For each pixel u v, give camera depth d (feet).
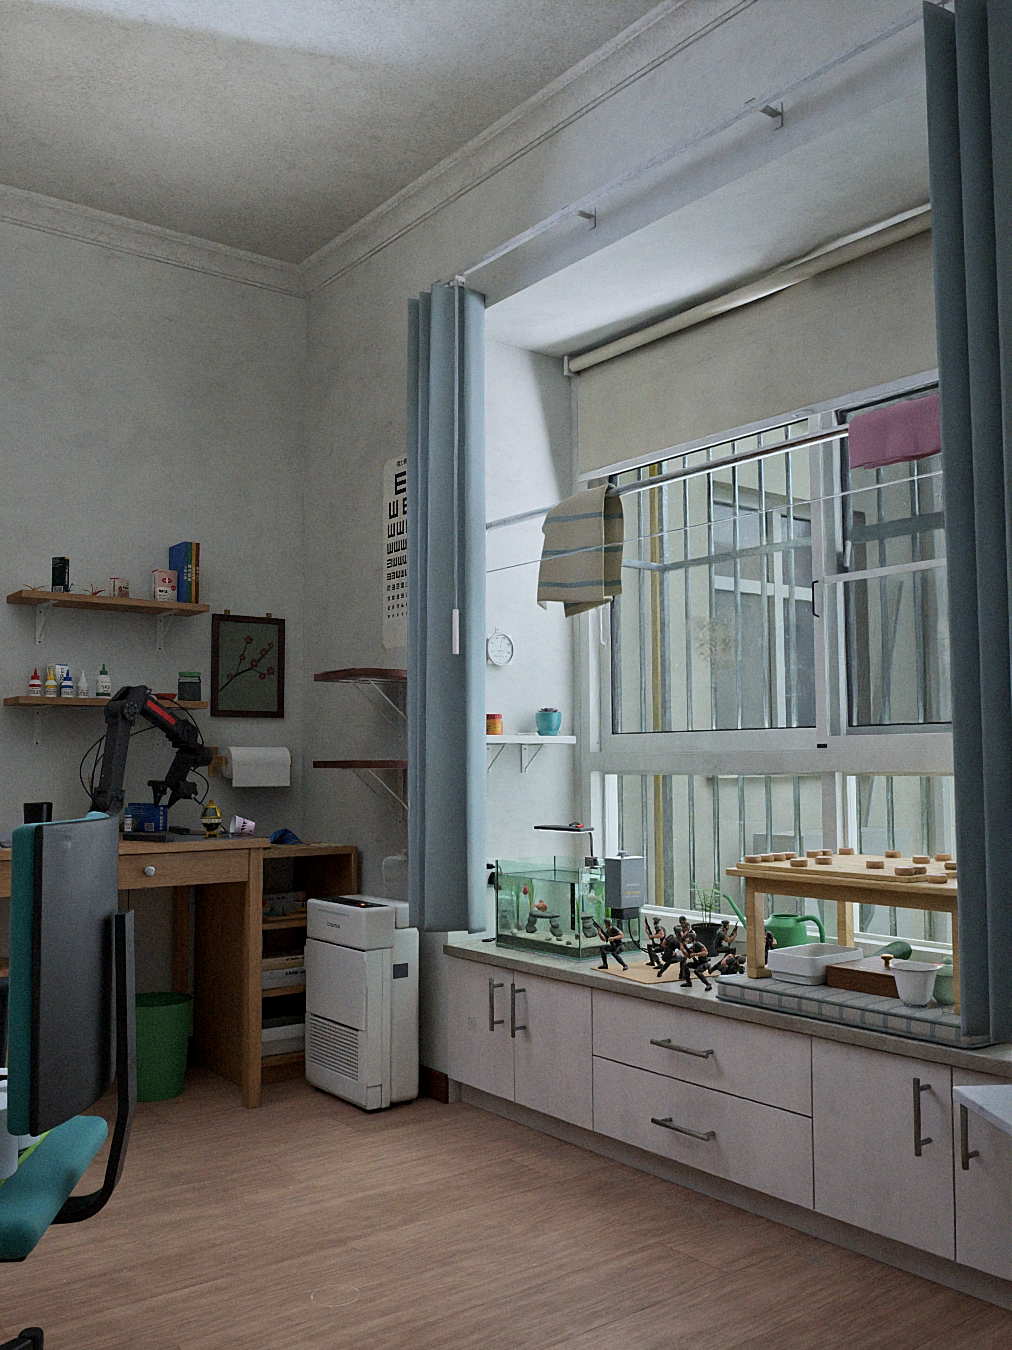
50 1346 6.216
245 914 10.807
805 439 8.294
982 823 6.314
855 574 9.385
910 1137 6.958
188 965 12.382
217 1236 7.714
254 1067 10.664
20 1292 6.862
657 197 9.097
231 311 13.184
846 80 7.697
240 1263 7.292
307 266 13.370
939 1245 6.769
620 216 9.432
